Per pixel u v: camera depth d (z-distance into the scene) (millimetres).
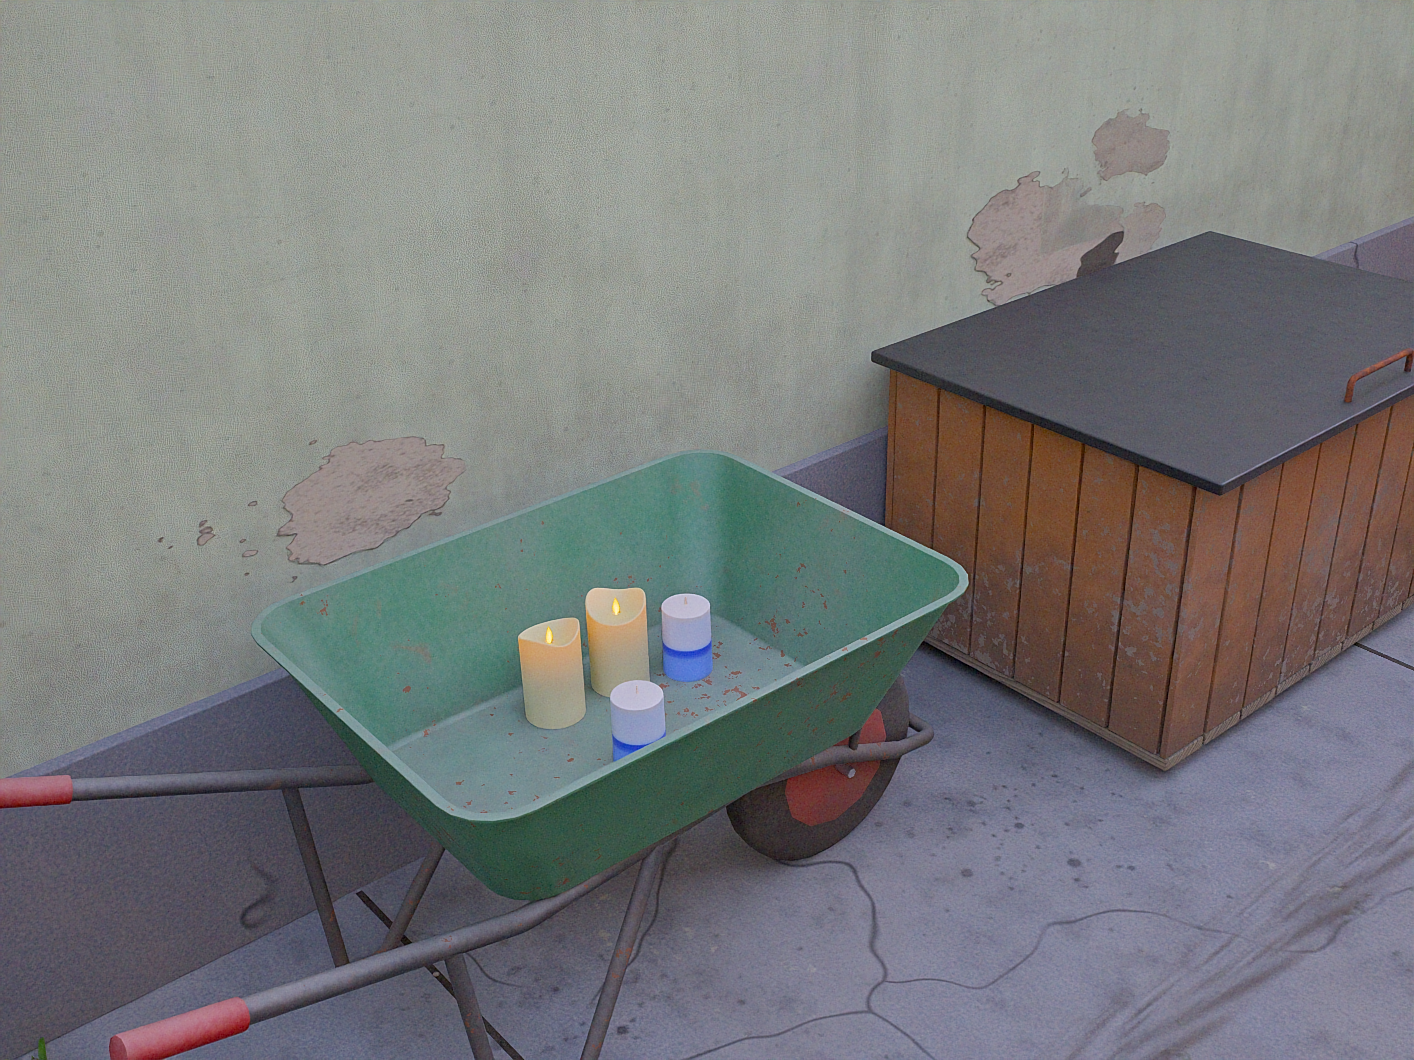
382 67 2098
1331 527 2808
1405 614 3228
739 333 2706
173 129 1944
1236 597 2658
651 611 2489
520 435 2474
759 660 2402
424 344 2298
